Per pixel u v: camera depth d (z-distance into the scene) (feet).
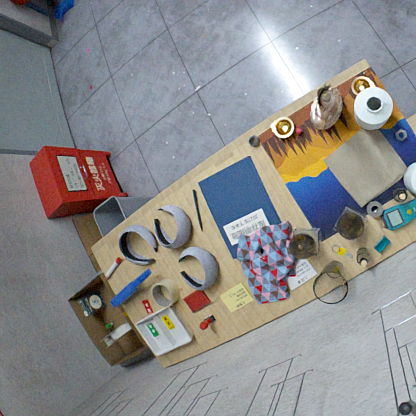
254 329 2.730
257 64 5.649
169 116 5.648
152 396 2.013
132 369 3.260
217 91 5.645
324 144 2.737
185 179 2.752
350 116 2.741
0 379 1.641
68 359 2.769
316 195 2.722
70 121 5.703
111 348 3.283
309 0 5.680
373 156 2.712
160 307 2.711
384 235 2.704
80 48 5.770
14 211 3.140
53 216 3.866
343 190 2.720
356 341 1.593
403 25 5.629
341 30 5.645
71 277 3.694
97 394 2.649
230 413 1.353
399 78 5.593
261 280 2.678
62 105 5.726
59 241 3.818
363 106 2.312
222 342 2.688
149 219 2.745
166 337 2.597
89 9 5.809
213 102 5.639
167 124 5.642
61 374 2.508
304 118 2.748
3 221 2.859
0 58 3.961
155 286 2.584
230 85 5.644
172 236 2.735
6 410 1.458
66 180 4.035
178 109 5.647
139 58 5.712
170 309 2.595
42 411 1.887
